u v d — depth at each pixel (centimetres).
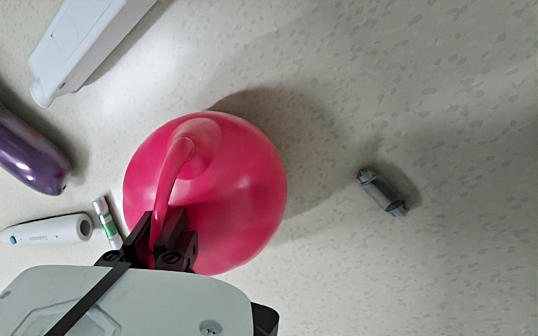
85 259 33.9
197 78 17.5
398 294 17.3
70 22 16.0
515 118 11.7
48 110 25.5
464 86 12.0
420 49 12.2
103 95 21.7
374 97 13.7
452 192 13.8
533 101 11.3
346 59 13.6
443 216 14.4
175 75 18.2
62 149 27.0
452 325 16.5
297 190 17.5
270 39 14.7
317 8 13.3
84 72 19.5
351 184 15.9
